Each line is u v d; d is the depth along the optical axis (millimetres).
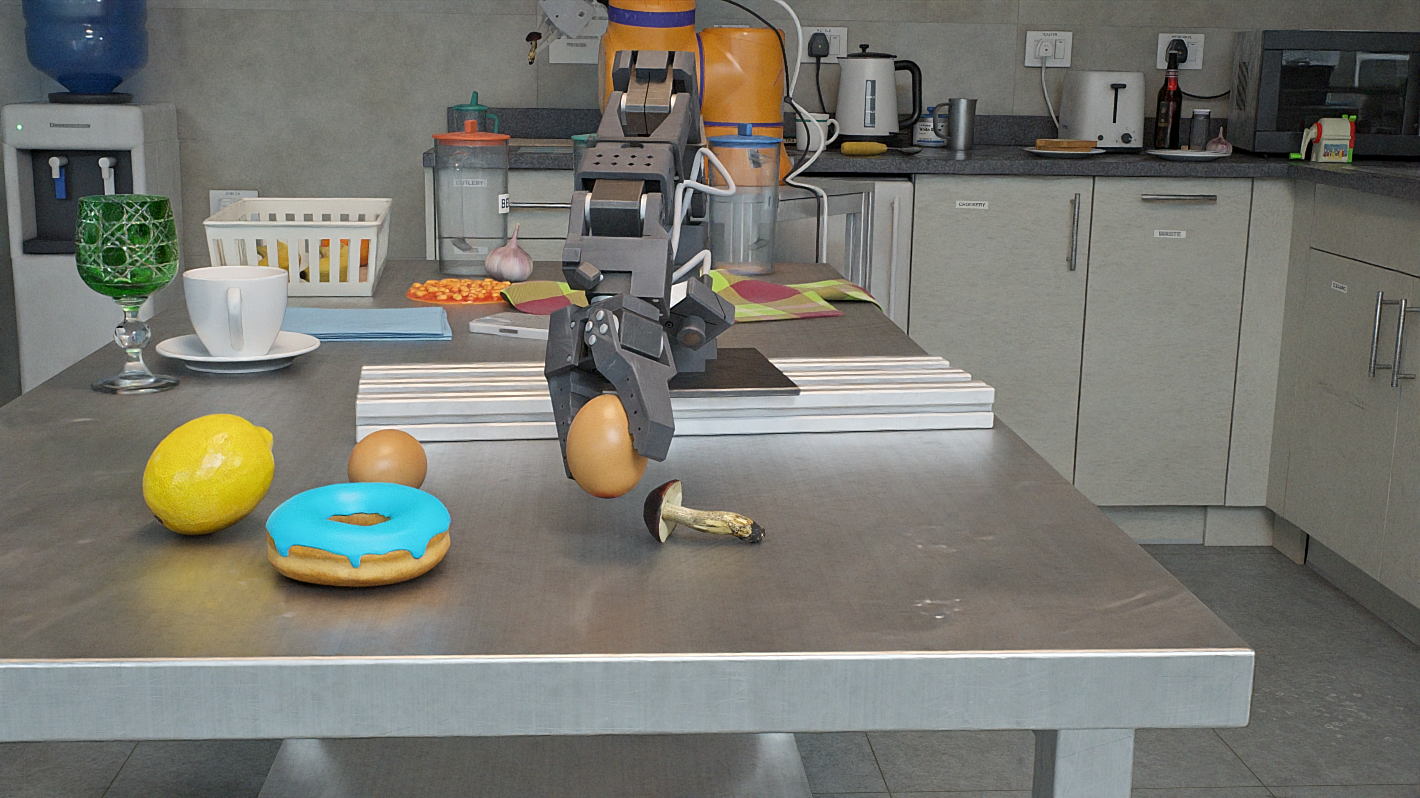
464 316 1636
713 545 889
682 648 735
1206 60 4086
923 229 3542
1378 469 3199
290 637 740
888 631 761
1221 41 4079
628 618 773
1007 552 886
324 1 3909
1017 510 969
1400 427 3112
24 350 3674
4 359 4043
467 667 721
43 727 714
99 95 3645
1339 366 3367
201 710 717
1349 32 3630
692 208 1128
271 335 1357
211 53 3917
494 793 1917
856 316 1678
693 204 1125
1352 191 3311
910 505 975
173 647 725
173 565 839
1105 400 3656
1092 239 3573
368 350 1443
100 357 1390
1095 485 3698
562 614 776
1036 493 1007
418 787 1929
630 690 729
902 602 802
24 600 783
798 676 733
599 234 922
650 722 733
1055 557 878
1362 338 3266
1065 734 792
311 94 3954
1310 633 3226
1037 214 3552
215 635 741
